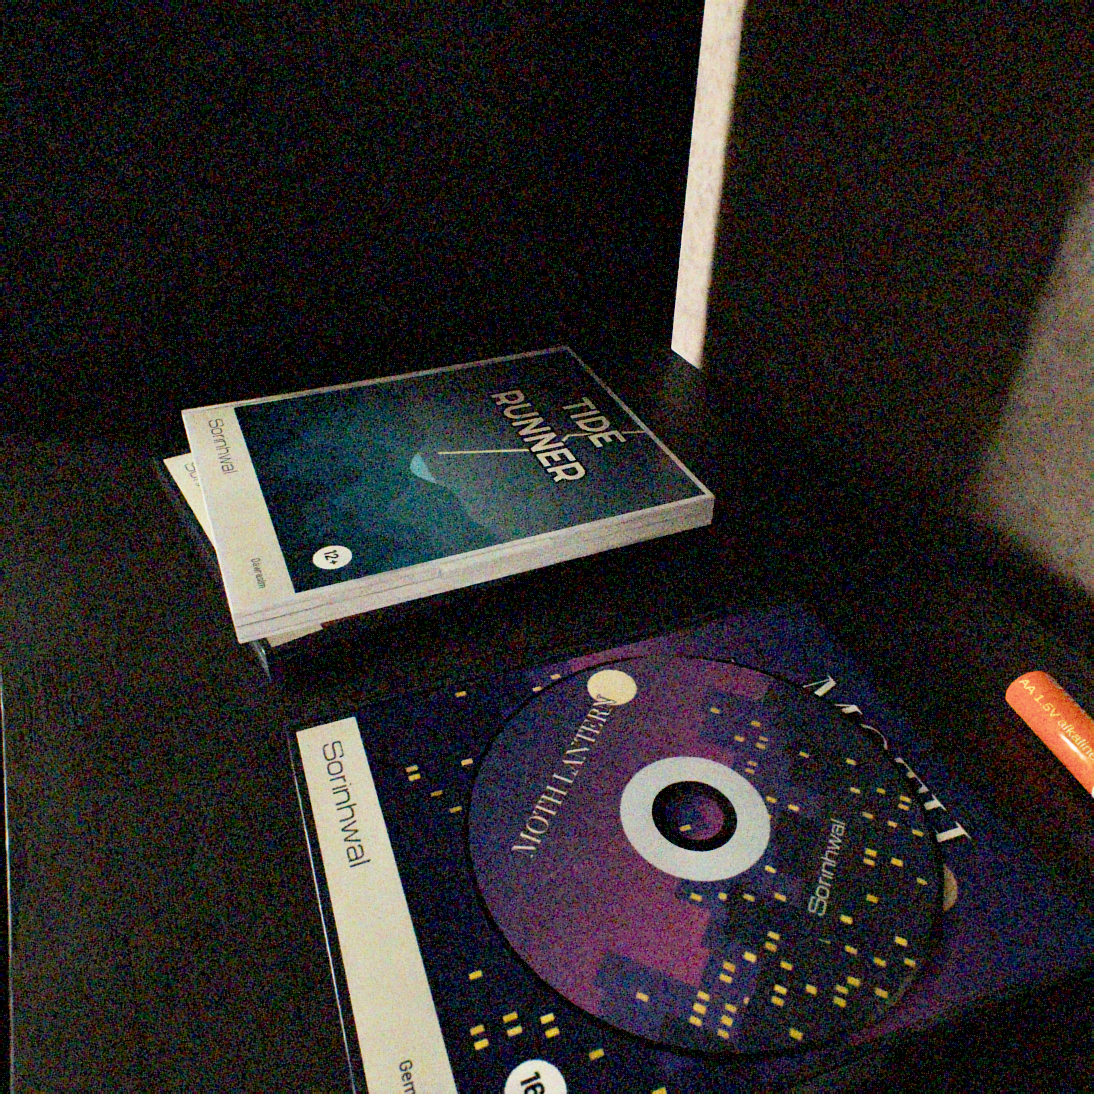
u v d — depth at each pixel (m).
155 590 0.342
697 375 0.476
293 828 0.263
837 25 0.424
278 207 0.429
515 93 0.447
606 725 0.274
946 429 0.423
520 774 0.260
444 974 0.217
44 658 0.315
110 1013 0.225
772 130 0.476
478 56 0.431
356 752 0.267
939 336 0.413
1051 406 0.374
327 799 0.255
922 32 0.386
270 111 0.407
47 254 0.402
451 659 0.315
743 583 0.347
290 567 0.311
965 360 0.404
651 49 0.464
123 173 0.397
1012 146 0.362
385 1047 0.205
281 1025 0.222
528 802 0.252
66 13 0.363
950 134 0.385
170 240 0.418
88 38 0.370
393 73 0.420
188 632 0.325
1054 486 0.382
